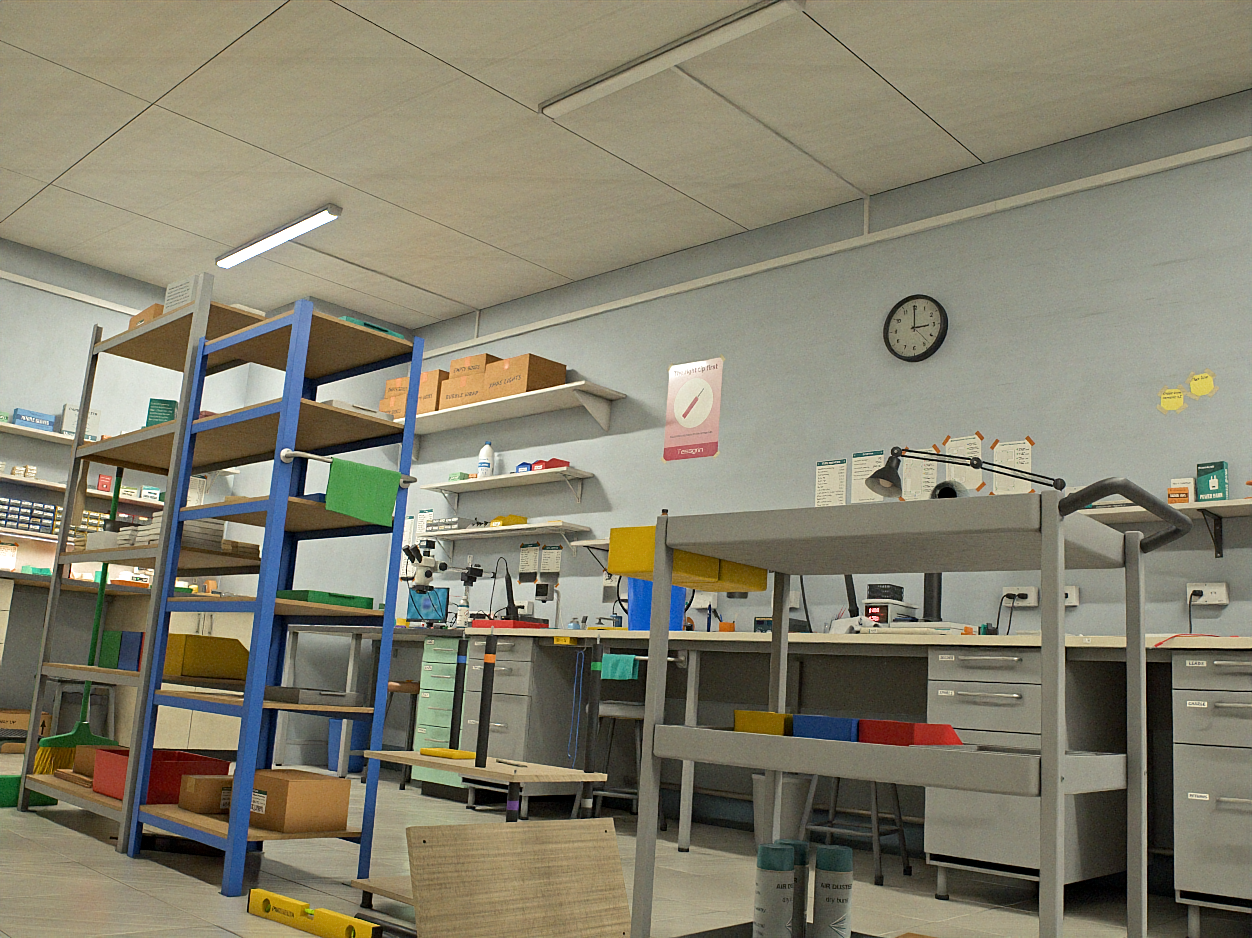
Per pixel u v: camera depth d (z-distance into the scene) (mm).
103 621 6200
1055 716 1354
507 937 2151
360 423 3051
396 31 3819
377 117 4429
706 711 4917
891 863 3934
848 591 4215
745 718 1873
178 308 3452
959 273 4449
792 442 4872
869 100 4060
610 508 5581
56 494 6073
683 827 3930
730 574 1988
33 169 5083
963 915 2999
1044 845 1332
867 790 4296
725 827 4726
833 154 4486
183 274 6387
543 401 5834
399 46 3910
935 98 4009
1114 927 2921
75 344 6218
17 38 3973
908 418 4488
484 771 2359
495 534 6033
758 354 5102
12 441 5925
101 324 6336
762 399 5035
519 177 4887
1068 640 3052
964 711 3250
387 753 2637
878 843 3480
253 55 4019
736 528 1718
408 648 6534
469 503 6389
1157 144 3969
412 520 6745
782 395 4960
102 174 5103
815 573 2038
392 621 2993
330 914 2262
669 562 1819
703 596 5009
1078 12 3438
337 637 6555
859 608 4479
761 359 5084
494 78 4087
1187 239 3832
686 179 4800
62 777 3618
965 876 3715
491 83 4123
